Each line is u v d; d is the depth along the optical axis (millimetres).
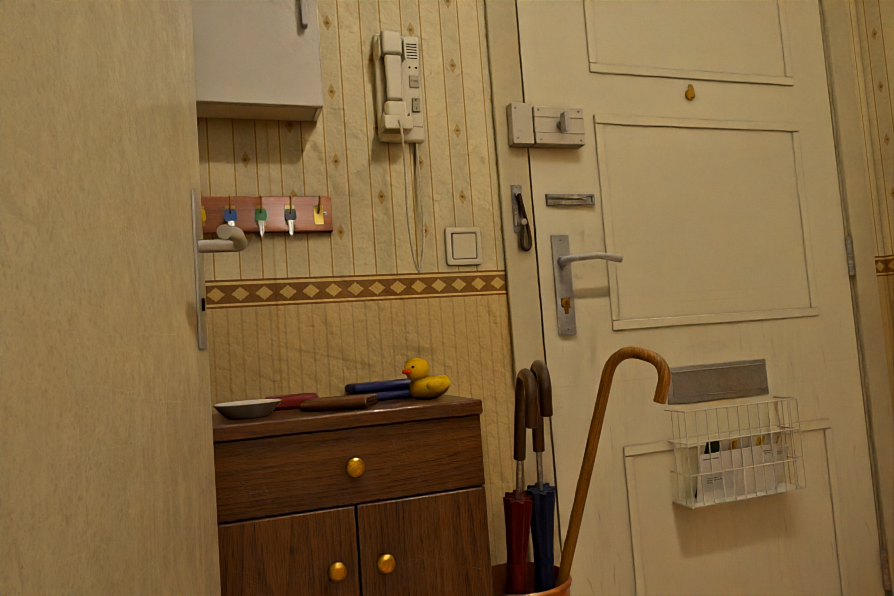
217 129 1309
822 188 1778
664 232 1612
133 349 550
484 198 1473
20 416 339
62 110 423
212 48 1234
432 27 1469
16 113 356
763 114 1737
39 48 392
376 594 1062
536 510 1186
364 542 1063
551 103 1545
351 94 1399
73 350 417
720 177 1677
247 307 1299
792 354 1700
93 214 470
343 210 1373
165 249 689
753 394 1649
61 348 398
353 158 1389
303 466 1043
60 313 400
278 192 1335
